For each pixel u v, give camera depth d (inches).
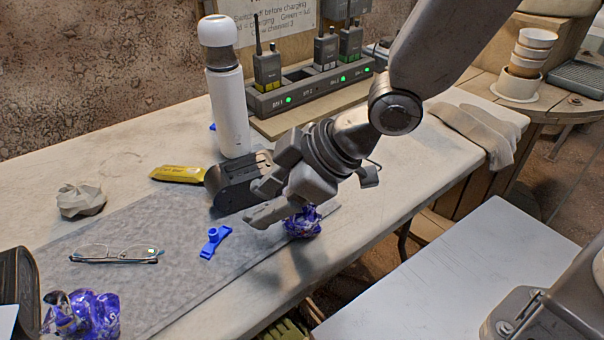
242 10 32.89
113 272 19.43
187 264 19.86
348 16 33.31
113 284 18.85
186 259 20.12
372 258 54.78
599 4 37.18
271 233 21.63
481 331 21.08
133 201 24.00
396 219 23.14
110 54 48.10
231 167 22.53
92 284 18.85
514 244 26.78
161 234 21.54
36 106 43.90
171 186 24.92
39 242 21.24
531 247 26.56
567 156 75.28
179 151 28.44
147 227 21.97
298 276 19.49
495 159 29.14
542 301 14.56
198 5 30.07
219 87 22.80
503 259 25.72
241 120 24.94
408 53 10.44
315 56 33.55
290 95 31.29
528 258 25.79
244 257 20.25
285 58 39.12
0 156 42.58
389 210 23.41
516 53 36.72
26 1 40.31
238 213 22.92
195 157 27.83
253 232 21.69
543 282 24.23
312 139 13.68
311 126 14.36
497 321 20.27
